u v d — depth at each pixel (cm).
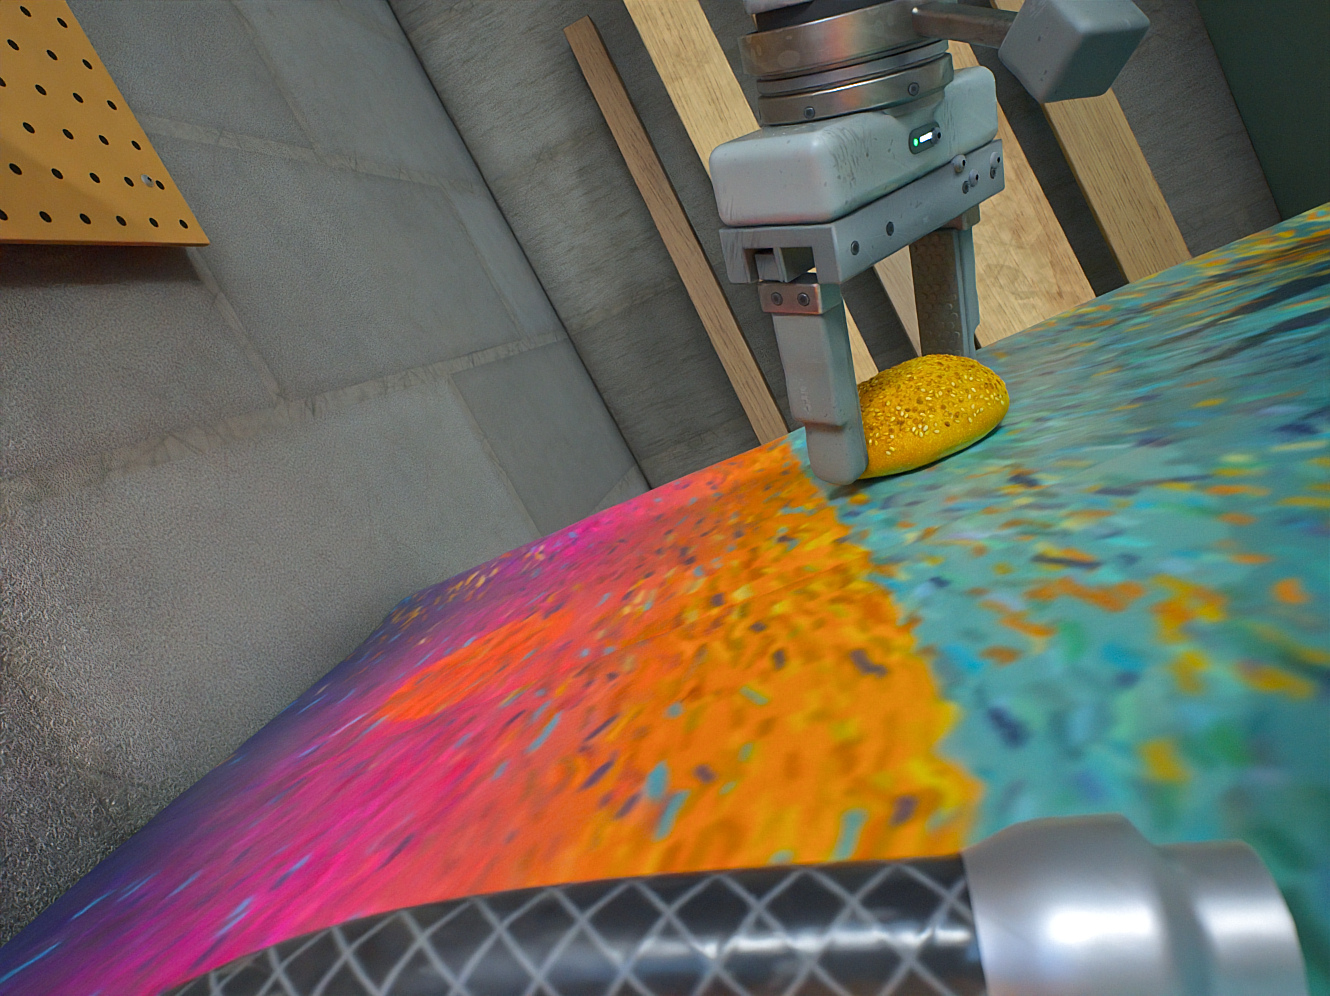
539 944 9.9
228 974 11.4
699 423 124.1
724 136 101.1
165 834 34.9
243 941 22.6
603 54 109.5
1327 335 28.6
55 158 47.1
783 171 28.9
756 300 118.5
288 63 82.9
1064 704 16.3
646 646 29.9
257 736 44.3
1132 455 26.3
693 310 120.2
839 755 18.1
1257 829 11.7
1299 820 11.6
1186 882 8.7
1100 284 111.1
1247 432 23.9
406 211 92.6
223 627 46.8
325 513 58.7
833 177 28.3
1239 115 104.0
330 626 54.3
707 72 100.7
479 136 119.0
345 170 83.8
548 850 19.9
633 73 113.8
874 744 17.9
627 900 10.0
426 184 101.1
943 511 29.2
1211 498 21.4
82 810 36.2
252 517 52.4
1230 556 18.5
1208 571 18.4
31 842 34.0
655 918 9.7
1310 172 95.5
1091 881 8.6
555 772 23.7
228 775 39.2
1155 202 92.6
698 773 20.1
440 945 10.3
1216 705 14.4
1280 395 25.5
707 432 124.2
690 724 22.7
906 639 21.7
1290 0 85.2
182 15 69.8
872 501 34.2
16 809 34.0
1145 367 34.7
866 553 28.9
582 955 9.7
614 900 10.1
